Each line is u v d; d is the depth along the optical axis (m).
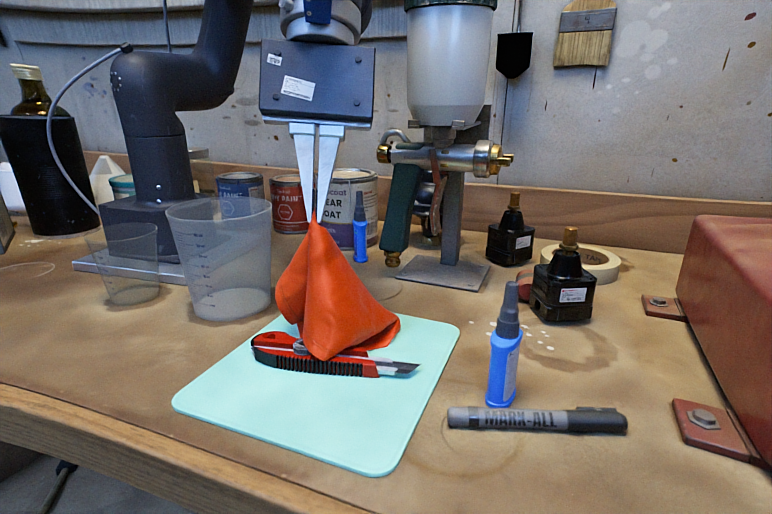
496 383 0.369
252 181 0.831
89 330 0.502
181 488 0.334
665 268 0.675
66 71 1.148
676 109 0.686
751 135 0.666
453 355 0.454
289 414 0.367
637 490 0.305
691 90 0.673
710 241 0.463
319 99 0.418
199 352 0.460
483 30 0.479
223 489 0.314
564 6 0.698
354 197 0.718
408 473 0.316
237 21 0.647
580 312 0.505
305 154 0.427
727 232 0.461
